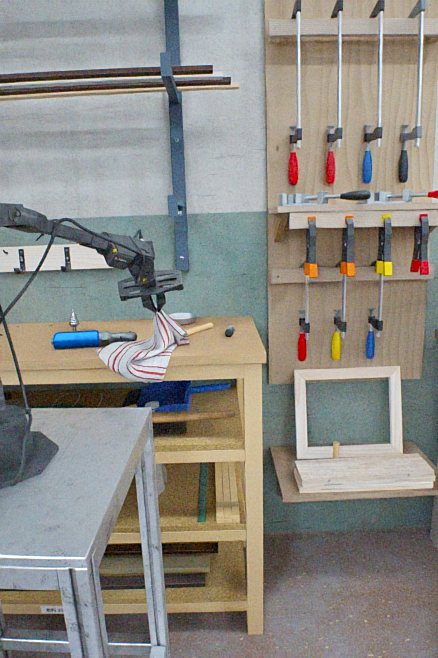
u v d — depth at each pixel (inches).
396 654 48.31
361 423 64.65
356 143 55.69
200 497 53.49
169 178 57.21
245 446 46.42
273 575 60.78
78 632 23.35
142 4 52.73
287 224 57.83
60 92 51.52
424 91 54.35
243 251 59.26
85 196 57.62
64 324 59.43
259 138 56.20
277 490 66.03
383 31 51.02
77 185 57.32
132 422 37.60
